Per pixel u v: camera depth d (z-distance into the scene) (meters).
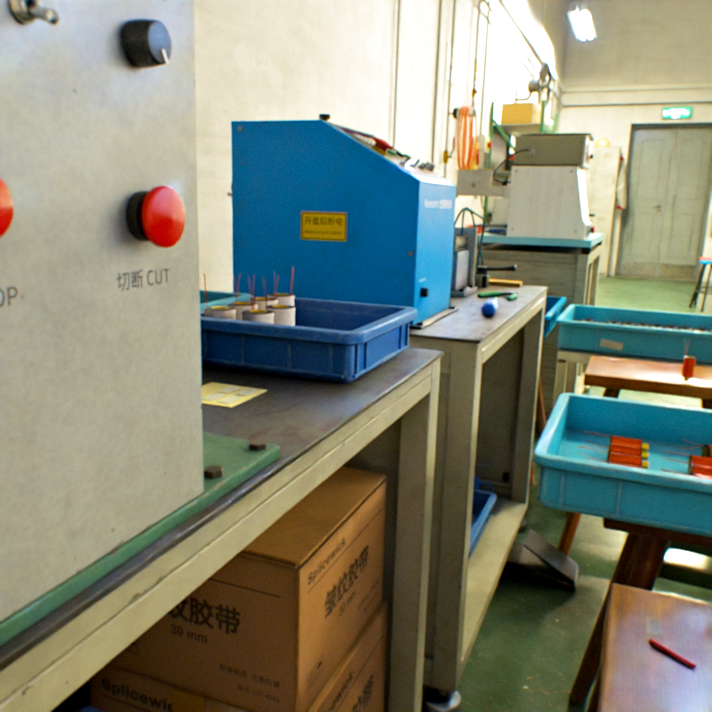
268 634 0.809
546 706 1.338
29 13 0.302
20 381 0.326
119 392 0.390
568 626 1.596
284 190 1.261
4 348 0.316
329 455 0.674
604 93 9.895
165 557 0.442
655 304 7.239
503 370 2.023
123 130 0.371
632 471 0.911
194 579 0.474
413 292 1.205
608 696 0.605
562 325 2.178
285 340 0.845
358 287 1.242
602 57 9.820
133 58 0.366
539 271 2.796
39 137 0.321
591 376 1.797
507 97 6.455
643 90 9.706
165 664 0.880
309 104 2.776
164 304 0.420
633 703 0.597
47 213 0.330
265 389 0.797
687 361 1.731
